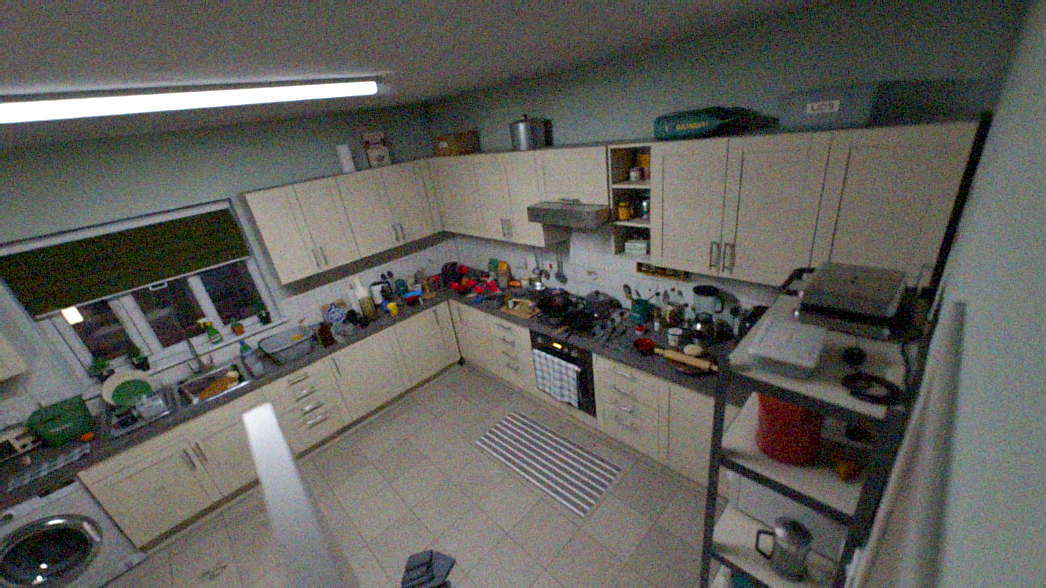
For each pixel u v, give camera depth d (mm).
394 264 4119
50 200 2450
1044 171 342
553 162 2710
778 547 1272
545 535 2481
